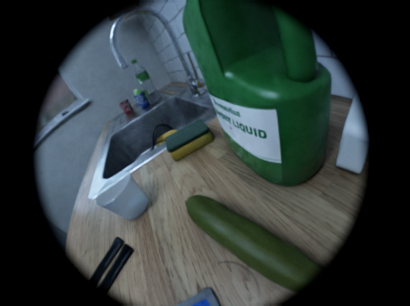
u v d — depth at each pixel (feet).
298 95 0.324
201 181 0.765
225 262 0.452
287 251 0.331
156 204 0.771
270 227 0.477
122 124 2.598
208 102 1.569
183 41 2.035
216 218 0.447
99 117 3.477
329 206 0.439
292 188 0.544
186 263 0.495
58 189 3.641
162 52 3.041
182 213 0.665
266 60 0.407
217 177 0.742
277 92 0.342
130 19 2.848
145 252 0.585
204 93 1.874
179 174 0.880
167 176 0.912
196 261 0.488
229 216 0.443
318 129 0.398
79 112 3.219
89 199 1.083
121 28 2.863
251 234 0.383
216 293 0.393
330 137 0.632
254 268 0.348
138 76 2.413
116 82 3.330
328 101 0.361
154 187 0.883
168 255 0.541
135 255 0.590
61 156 3.387
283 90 0.337
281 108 0.352
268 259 0.329
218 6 0.327
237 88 0.414
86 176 1.478
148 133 2.527
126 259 0.579
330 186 0.483
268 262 0.326
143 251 0.592
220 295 0.385
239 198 0.608
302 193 0.513
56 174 3.478
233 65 0.420
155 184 0.901
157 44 2.986
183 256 0.518
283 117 0.366
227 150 0.867
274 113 0.368
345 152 0.436
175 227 0.624
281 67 0.375
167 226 0.643
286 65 0.333
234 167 0.746
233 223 0.418
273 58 0.405
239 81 0.405
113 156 1.832
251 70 0.401
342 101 0.767
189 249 0.530
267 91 0.355
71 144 3.405
